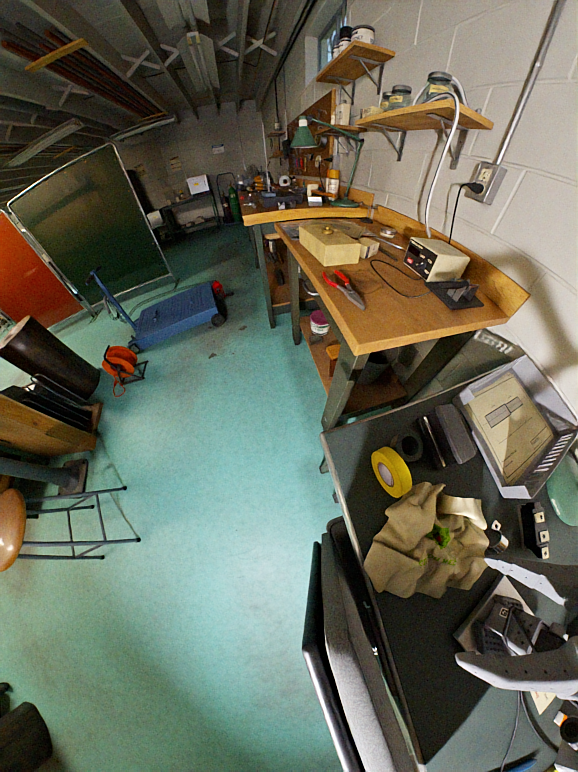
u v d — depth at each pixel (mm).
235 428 1111
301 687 337
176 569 657
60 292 1516
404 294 414
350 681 63
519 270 321
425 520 203
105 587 530
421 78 236
